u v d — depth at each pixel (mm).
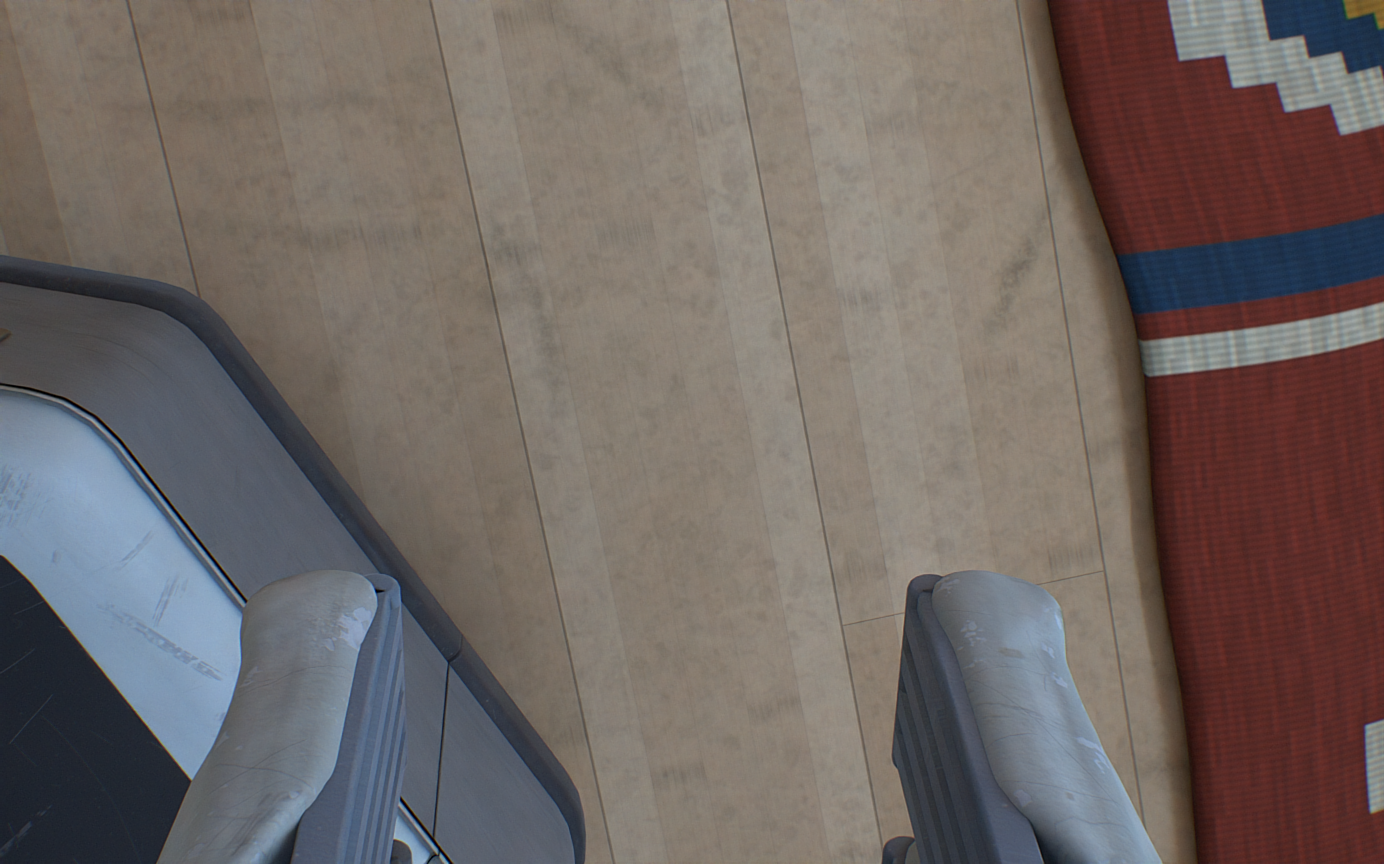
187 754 480
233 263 714
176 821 168
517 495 738
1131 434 752
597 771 761
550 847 622
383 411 728
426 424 731
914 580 190
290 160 709
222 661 481
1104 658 768
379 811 177
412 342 725
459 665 657
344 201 713
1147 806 781
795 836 772
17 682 472
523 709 754
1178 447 746
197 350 615
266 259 715
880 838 775
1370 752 778
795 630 756
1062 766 167
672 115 717
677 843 769
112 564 472
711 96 716
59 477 468
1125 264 731
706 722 761
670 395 736
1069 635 765
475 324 725
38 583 469
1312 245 738
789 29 714
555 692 754
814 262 731
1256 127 728
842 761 768
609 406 735
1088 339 744
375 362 725
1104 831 161
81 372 519
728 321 732
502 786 616
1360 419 753
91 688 474
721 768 764
